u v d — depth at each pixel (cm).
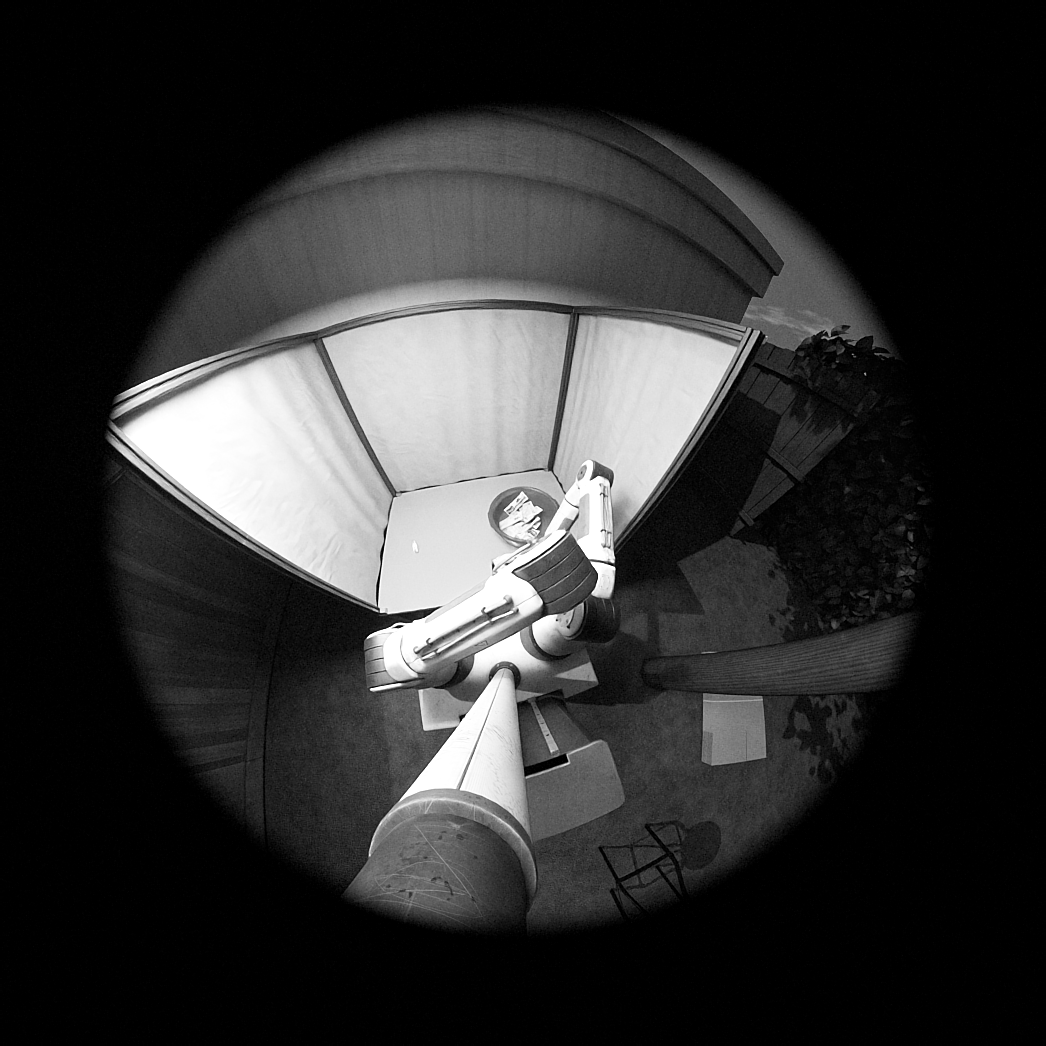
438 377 82.0
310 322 48.9
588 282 66.1
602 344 63.3
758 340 18.2
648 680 109.0
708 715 87.1
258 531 32.2
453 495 129.6
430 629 26.5
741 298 65.1
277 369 35.5
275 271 27.4
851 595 84.1
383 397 80.1
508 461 136.5
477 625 24.4
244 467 29.2
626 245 50.7
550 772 14.9
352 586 69.4
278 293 33.9
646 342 44.6
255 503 32.3
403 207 29.3
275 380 35.4
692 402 39.1
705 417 34.5
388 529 111.2
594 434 87.2
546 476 143.6
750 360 21.5
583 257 56.1
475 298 65.9
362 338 57.0
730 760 60.7
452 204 32.8
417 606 84.8
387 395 80.3
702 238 39.6
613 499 84.2
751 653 50.5
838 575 101.2
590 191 31.3
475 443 117.7
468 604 26.0
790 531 161.2
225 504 23.8
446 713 39.1
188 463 15.5
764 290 53.8
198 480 17.7
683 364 37.0
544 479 141.5
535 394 101.7
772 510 188.4
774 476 132.4
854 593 81.7
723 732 74.5
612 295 71.7
